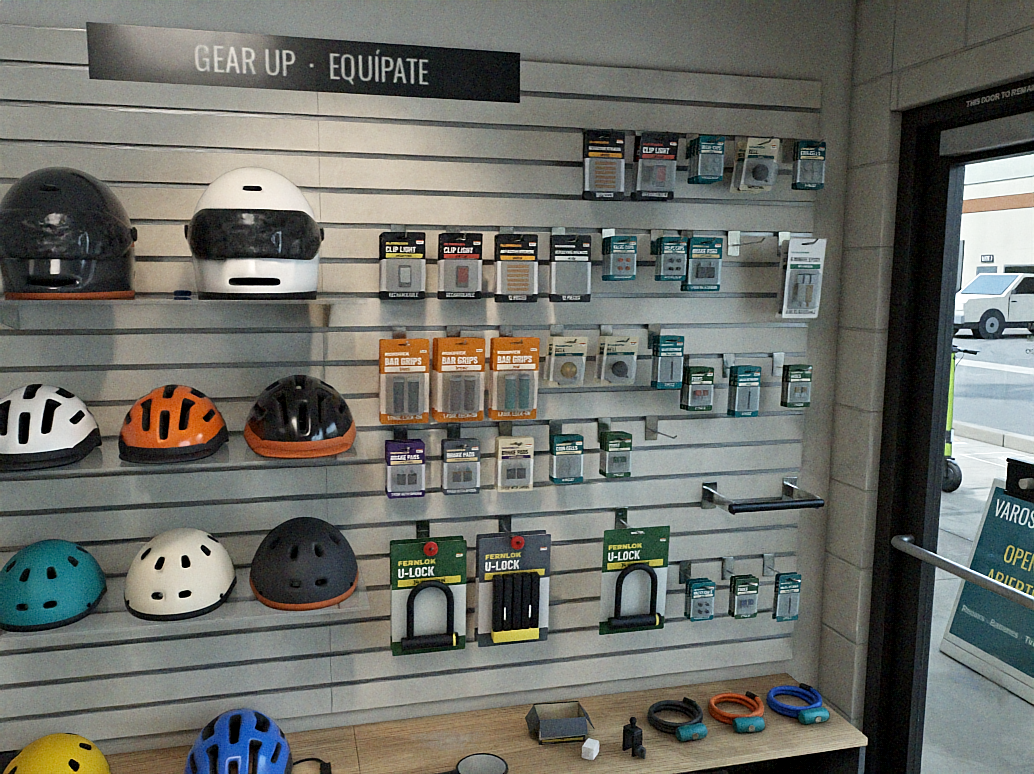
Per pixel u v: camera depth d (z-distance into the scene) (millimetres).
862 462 2179
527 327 2043
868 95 2118
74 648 1881
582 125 2001
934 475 2055
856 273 2181
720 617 2266
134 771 1875
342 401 1767
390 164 1906
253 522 1935
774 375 2207
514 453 1956
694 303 2129
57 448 1568
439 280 1910
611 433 2024
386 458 1926
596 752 1942
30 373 1783
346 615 2016
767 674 2348
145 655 1915
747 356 2196
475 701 2146
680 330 2129
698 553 2224
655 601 2081
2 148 1717
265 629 1984
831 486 2308
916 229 2043
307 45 1830
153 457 1587
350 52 1853
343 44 1848
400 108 1895
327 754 1946
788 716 2126
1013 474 1808
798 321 2207
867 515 2181
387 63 1875
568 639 2165
